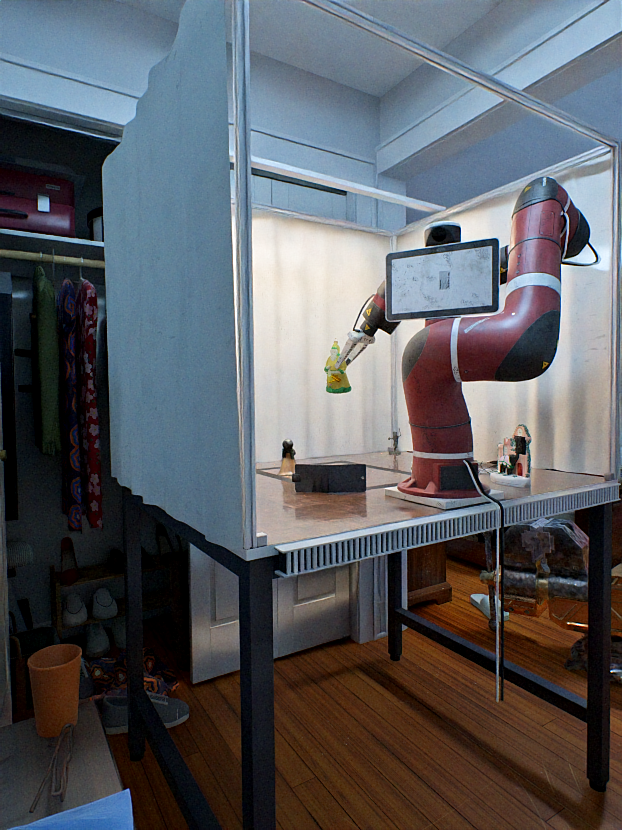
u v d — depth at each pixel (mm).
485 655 1753
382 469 1638
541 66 1596
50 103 1601
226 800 1418
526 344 968
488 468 1636
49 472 2346
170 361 1034
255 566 826
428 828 1319
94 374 1996
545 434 1615
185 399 973
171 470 1034
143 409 1158
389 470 1615
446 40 1924
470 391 1863
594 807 1380
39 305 1846
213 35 800
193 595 1951
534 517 1160
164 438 1063
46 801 638
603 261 1458
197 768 1541
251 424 805
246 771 852
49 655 805
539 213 1091
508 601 2278
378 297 1436
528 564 2255
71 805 631
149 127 1081
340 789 1453
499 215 1729
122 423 1393
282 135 2010
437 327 1060
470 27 1850
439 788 1452
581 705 1468
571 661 2055
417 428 1158
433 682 1984
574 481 1382
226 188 785
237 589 2047
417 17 1804
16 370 2267
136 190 1242
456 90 1914
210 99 813
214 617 2004
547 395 1609
